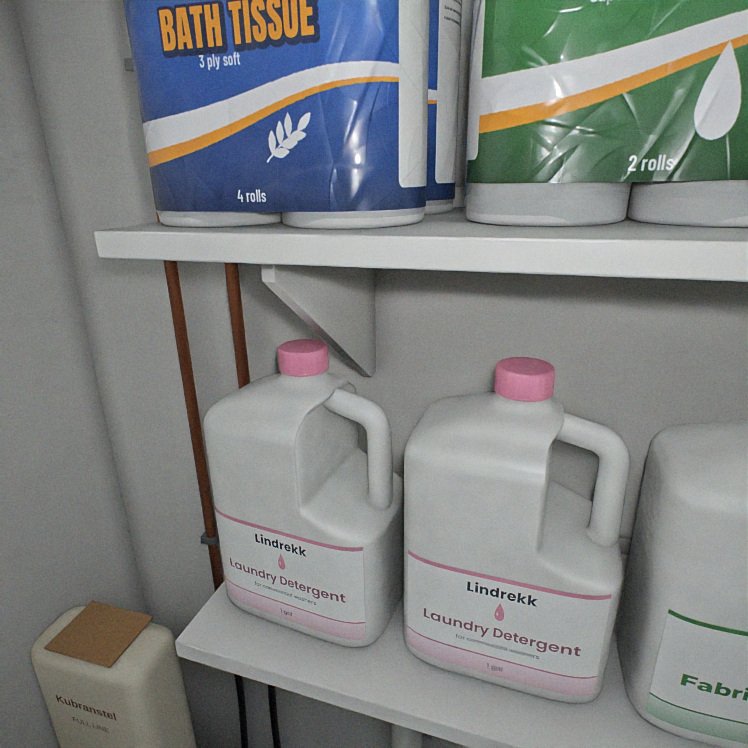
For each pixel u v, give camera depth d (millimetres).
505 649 452
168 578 942
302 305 445
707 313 525
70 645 653
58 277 748
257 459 472
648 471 443
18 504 722
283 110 337
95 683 635
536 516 399
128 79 640
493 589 435
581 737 429
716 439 400
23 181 685
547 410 421
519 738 430
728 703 399
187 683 1034
